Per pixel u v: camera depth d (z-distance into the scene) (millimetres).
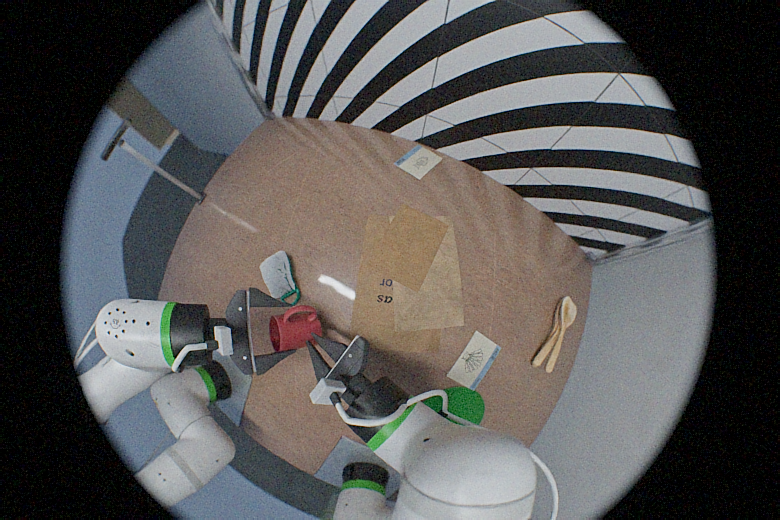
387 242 448
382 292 426
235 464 749
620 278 361
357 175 495
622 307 315
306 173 499
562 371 370
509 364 387
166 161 1800
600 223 317
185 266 432
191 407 168
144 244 1301
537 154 320
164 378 155
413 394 375
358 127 548
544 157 312
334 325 409
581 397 329
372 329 408
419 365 391
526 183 433
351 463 310
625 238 255
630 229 219
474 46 151
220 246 448
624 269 345
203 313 155
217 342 142
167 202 1458
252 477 728
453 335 406
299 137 542
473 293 428
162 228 1351
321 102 469
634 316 240
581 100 114
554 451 263
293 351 276
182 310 131
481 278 436
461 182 496
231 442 189
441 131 439
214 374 312
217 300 411
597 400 248
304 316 333
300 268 436
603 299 437
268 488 706
